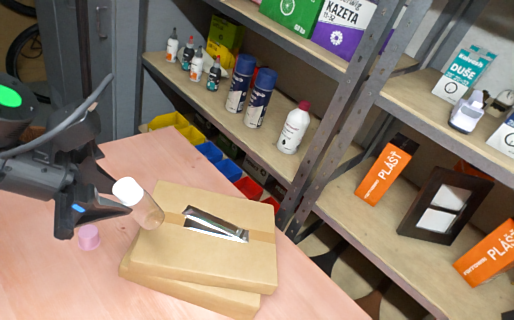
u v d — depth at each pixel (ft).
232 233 2.312
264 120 3.800
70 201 1.113
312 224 4.503
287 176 3.104
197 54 3.856
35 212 2.571
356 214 2.952
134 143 3.538
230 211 2.523
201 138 4.890
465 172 2.870
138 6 3.965
